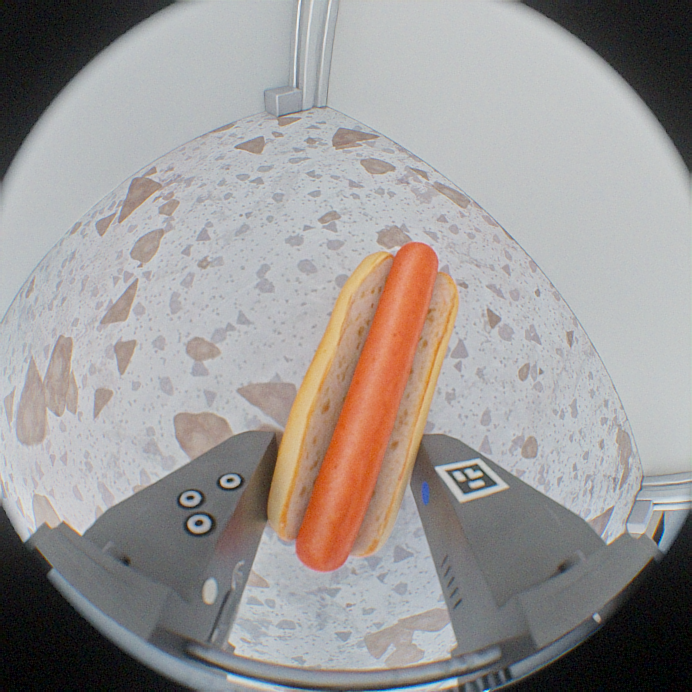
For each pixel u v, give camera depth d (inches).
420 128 6.15
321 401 3.39
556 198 4.49
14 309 3.57
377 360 3.34
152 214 5.25
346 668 2.42
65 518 2.46
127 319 4.35
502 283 5.83
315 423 3.31
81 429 3.42
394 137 7.12
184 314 4.58
